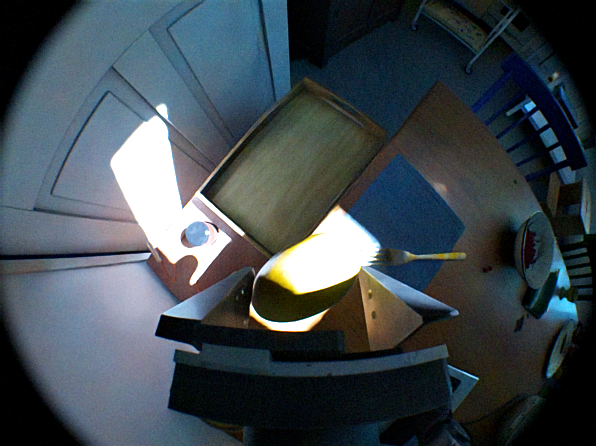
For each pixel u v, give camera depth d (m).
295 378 0.059
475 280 0.299
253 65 0.579
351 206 0.310
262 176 0.612
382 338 0.108
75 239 0.341
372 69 1.137
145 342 0.367
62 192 0.265
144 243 0.641
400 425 0.259
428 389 0.051
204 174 0.774
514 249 0.277
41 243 0.242
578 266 0.316
